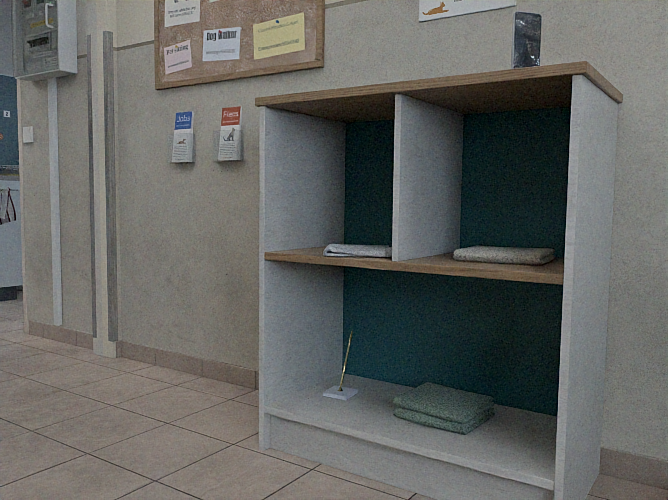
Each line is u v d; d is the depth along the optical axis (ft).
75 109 9.729
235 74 7.687
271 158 5.805
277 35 7.300
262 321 5.859
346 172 6.875
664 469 5.246
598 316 5.087
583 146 4.259
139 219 9.009
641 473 5.350
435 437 5.173
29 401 7.313
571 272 4.226
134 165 8.997
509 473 4.566
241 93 7.734
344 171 6.876
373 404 5.992
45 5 9.225
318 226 6.514
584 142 4.278
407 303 6.541
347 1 6.772
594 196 4.671
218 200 8.076
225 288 8.103
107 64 8.944
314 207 6.433
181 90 8.342
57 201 10.094
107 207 9.153
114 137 9.110
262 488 5.187
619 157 5.320
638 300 5.305
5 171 15.561
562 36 5.523
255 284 7.799
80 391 7.715
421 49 6.308
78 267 9.948
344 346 7.036
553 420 5.613
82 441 6.140
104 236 9.246
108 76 8.966
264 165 5.728
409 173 5.149
